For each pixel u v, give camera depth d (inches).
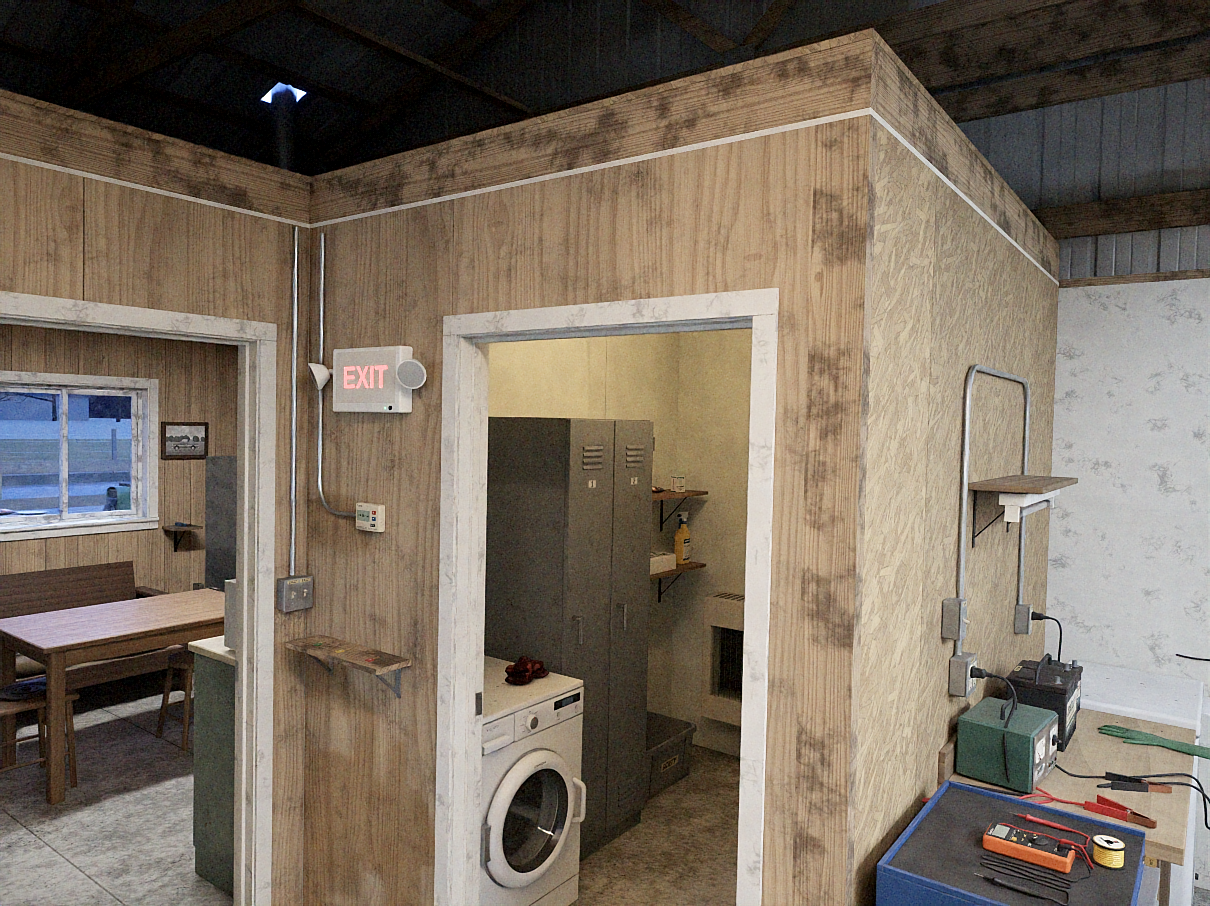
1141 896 69.41
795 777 71.29
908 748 81.76
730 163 74.27
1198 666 131.95
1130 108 141.22
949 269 87.20
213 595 193.83
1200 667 131.80
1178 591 133.38
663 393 183.35
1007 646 118.94
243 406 107.33
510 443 135.85
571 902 123.22
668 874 132.96
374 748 104.95
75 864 132.03
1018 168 151.60
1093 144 144.80
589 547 133.52
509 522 136.20
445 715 96.39
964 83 156.83
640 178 80.00
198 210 99.59
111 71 187.60
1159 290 134.37
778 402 71.82
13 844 137.70
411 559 100.33
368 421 104.83
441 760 96.89
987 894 65.46
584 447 131.34
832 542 69.08
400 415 101.19
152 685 219.72
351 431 106.89
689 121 76.75
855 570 67.96
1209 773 131.28
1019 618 121.78
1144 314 135.62
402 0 212.41
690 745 170.08
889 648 75.82
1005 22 147.25
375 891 105.19
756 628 72.77
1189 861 112.49
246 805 108.98
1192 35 136.01
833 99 68.63
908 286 76.34
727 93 74.40
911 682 81.74
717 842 143.52
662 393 183.02
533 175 88.10
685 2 192.51
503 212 90.67
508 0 216.51
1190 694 122.95
